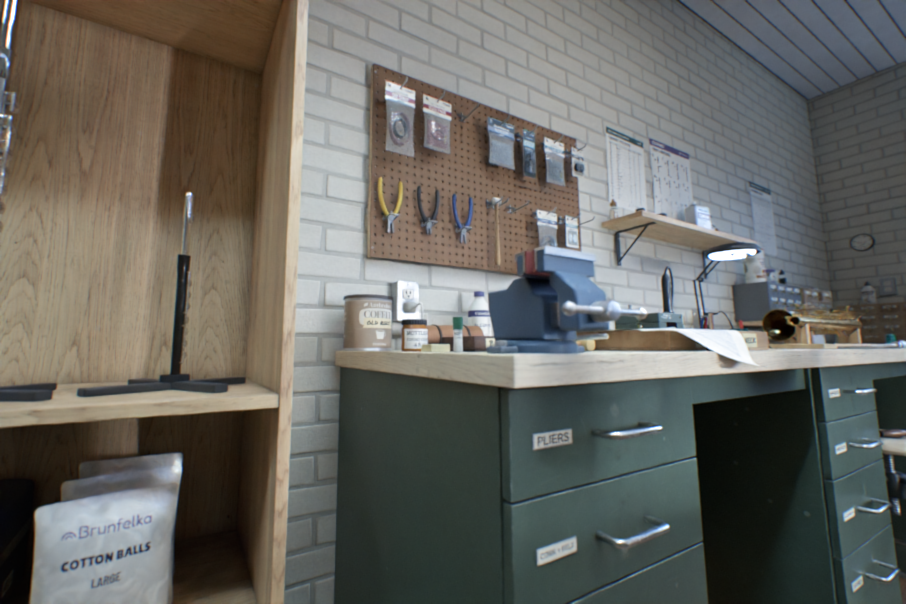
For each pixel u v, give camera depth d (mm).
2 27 617
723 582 1207
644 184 1966
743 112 2645
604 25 1944
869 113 2993
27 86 827
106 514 533
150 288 896
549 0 1756
